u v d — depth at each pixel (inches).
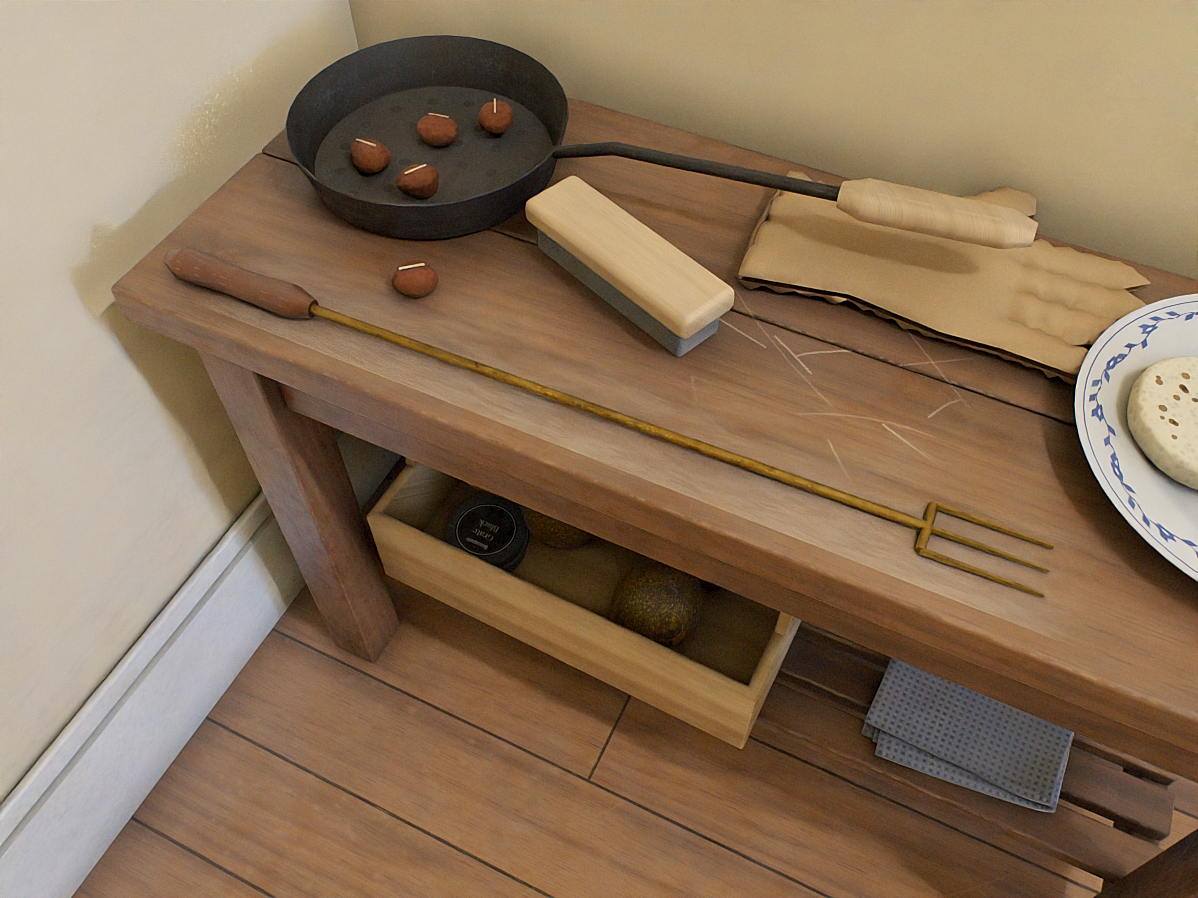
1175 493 22.04
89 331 28.42
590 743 39.40
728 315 25.75
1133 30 23.67
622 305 25.38
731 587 25.37
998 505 22.34
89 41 25.13
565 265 26.45
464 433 23.70
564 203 25.85
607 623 31.98
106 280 28.33
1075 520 22.11
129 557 33.39
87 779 34.48
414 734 39.60
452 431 23.88
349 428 28.21
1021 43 25.00
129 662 34.73
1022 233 23.32
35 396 27.50
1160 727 20.10
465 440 23.92
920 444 23.33
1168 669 20.04
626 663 32.92
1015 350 24.28
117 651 34.54
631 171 29.14
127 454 31.58
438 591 36.20
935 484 22.67
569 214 25.60
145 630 35.43
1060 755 32.86
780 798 38.15
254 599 40.18
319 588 37.45
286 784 38.44
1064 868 36.67
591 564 37.28
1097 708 20.57
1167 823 32.20
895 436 23.47
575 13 30.03
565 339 25.26
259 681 40.90
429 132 28.98
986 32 25.18
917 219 23.94
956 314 24.65
